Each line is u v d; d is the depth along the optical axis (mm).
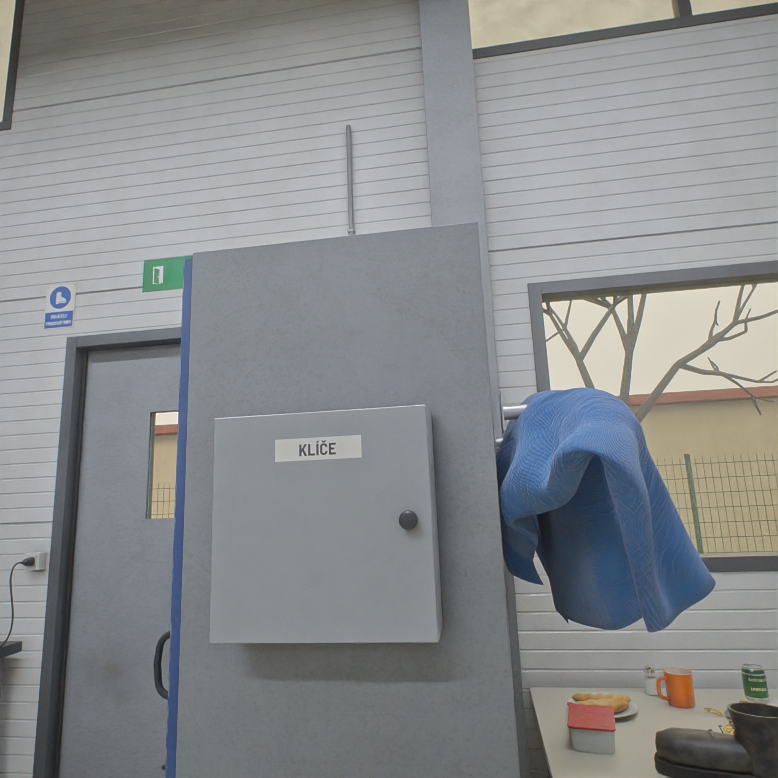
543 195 2314
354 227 2419
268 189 2520
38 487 2414
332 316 903
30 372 2529
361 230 2411
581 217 2272
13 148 2788
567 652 1977
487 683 766
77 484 2434
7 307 2615
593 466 835
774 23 2302
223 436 799
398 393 862
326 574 740
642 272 2191
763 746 1225
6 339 2583
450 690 771
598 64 2388
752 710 1309
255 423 795
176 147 2640
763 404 11691
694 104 2289
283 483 773
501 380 2196
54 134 2766
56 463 2423
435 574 731
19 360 2550
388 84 2528
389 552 733
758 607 1913
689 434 11802
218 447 797
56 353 2527
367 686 789
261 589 749
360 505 751
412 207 2395
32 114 2811
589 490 847
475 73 2471
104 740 2221
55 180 2711
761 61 2280
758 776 1225
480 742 753
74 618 2335
